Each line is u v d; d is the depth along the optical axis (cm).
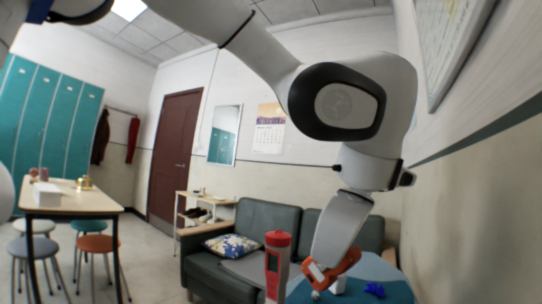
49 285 51.5
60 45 159.3
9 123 89.6
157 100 296.6
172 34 241.6
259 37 28.2
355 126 21.5
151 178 259.2
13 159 92.9
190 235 120.8
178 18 18.3
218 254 124.3
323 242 22.4
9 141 89.5
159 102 292.1
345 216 23.1
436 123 51.0
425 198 61.2
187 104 257.8
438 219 42.9
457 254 27.2
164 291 110.9
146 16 198.3
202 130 233.8
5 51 8.3
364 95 20.8
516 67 14.4
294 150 183.0
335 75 20.1
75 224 89.5
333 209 24.2
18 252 34.7
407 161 124.0
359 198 29.6
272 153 189.6
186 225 213.0
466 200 27.6
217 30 23.2
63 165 149.5
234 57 242.1
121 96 262.3
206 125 232.8
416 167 85.7
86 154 179.0
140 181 271.3
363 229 126.0
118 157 257.9
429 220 52.0
